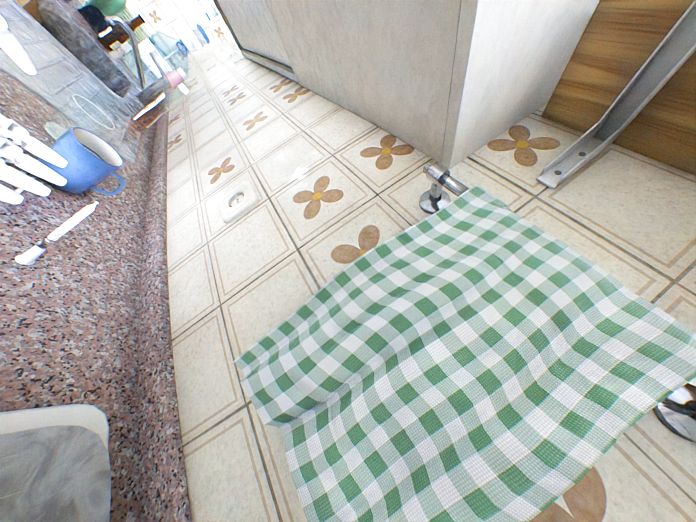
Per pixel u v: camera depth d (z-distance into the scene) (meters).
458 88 0.208
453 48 0.186
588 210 0.220
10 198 0.152
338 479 0.128
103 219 0.363
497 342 0.140
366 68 0.311
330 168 0.378
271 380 0.162
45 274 0.238
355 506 0.121
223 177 0.480
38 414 0.161
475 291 0.159
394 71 0.268
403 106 0.298
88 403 0.207
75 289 0.260
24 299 0.207
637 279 0.179
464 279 0.160
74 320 0.239
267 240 0.339
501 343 0.140
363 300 0.173
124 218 0.412
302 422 0.152
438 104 0.243
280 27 0.468
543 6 0.177
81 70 0.569
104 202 0.386
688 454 0.125
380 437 0.134
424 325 0.157
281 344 0.187
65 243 0.280
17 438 0.141
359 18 0.257
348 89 0.396
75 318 0.242
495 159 0.288
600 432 0.103
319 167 0.388
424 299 0.159
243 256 0.339
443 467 0.117
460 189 0.216
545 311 0.140
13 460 0.134
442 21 0.178
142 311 0.324
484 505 0.100
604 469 0.134
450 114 0.238
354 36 0.286
